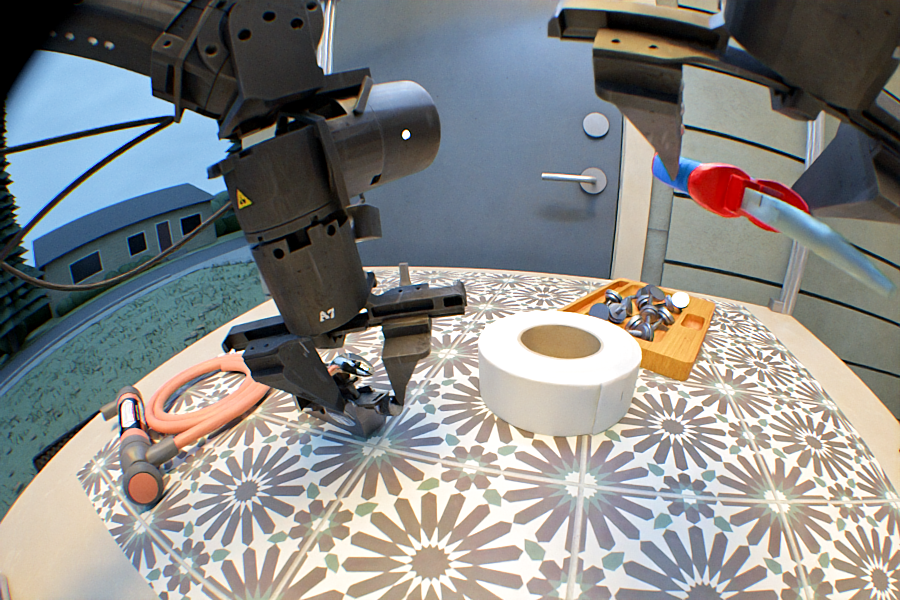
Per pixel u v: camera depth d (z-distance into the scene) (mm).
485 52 586
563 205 767
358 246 949
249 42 60
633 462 259
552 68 584
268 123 129
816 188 97
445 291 197
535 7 493
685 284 776
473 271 755
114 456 211
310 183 121
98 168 55
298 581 162
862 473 218
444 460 260
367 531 201
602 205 743
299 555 178
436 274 733
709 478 239
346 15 538
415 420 301
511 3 494
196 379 353
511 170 748
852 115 52
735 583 161
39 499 114
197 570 148
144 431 217
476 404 324
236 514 195
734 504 215
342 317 173
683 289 784
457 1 505
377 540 196
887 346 639
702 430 290
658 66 69
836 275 621
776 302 615
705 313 495
